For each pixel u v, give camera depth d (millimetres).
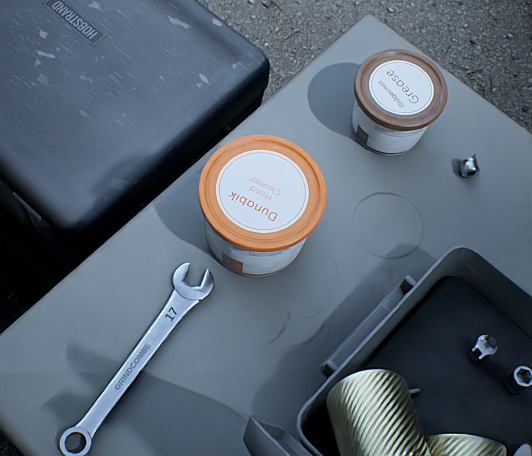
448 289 845
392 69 904
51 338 836
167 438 799
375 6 1986
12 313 1623
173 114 1135
